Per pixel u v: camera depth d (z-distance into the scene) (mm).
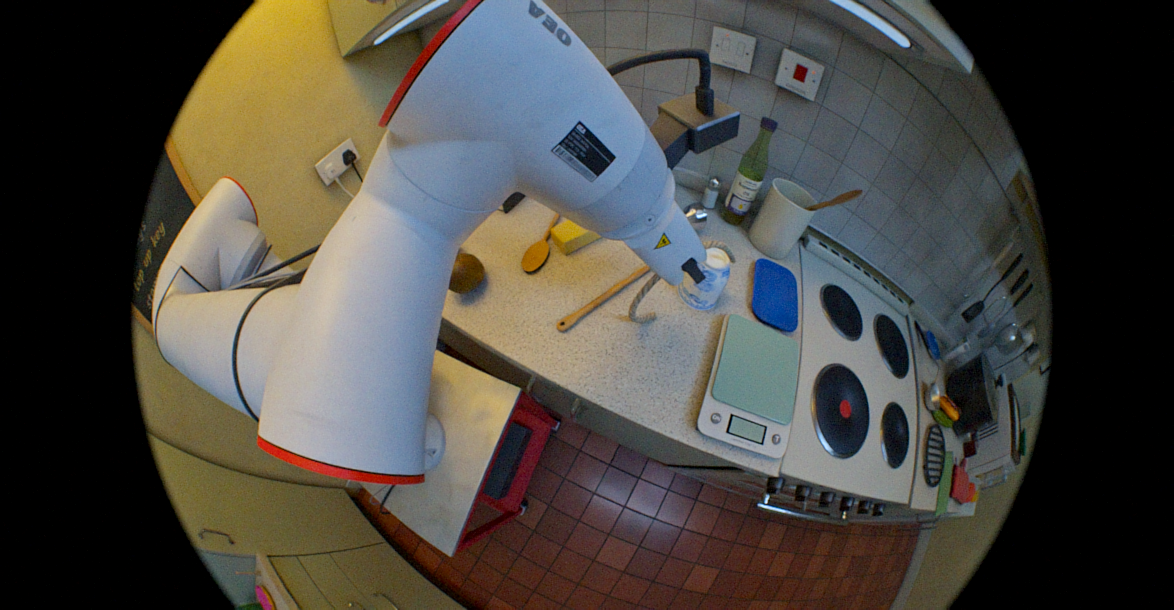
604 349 409
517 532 913
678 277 226
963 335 263
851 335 405
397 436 69
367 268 76
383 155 78
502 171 93
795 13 152
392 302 82
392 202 89
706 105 120
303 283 63
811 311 447
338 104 365
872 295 470
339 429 50
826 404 340
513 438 860
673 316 437
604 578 797
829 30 137
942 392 281
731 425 320
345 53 245
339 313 63
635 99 500
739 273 486
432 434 468
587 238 507
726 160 525
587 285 472
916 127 142
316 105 298
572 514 968
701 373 385
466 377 580
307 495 508
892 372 352
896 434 277
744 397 333
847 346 401
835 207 436
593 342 416
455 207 102
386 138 75
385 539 748
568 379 386
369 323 71
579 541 899
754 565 747
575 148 92
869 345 397
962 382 206
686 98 137
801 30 177
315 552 297
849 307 442
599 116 86
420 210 95
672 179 158
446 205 97
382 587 405
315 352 53
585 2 307
